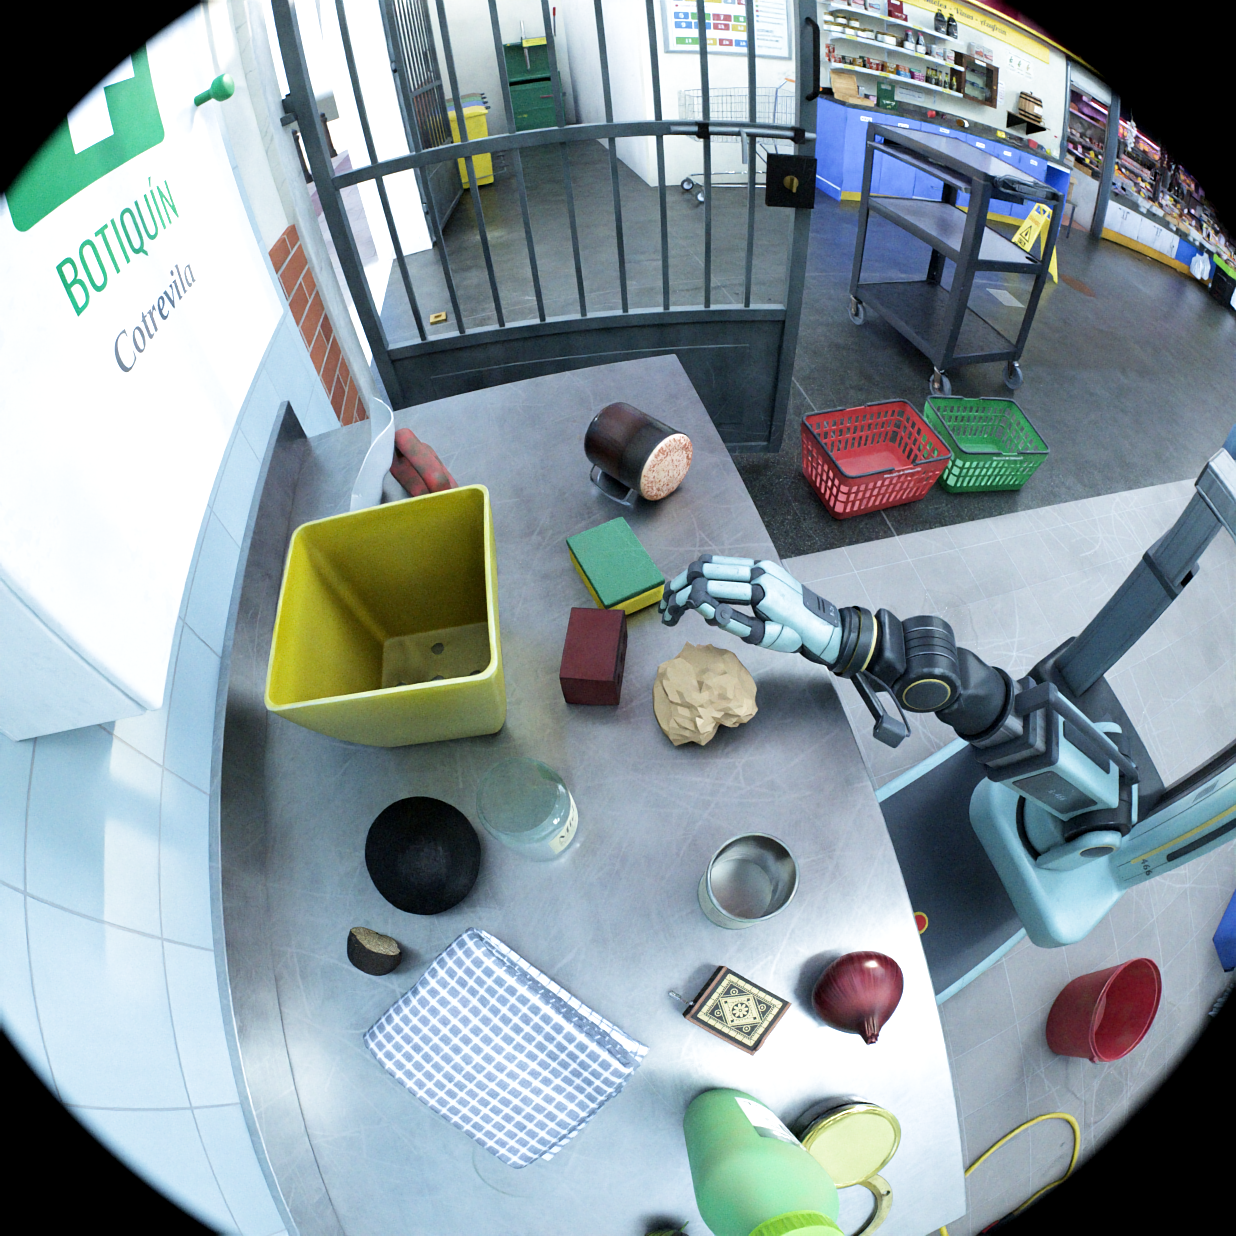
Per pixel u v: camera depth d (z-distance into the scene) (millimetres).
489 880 490
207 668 512
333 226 1167
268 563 668
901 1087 344
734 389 1739
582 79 4573
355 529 527
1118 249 3930
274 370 768
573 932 461
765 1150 210
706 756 539
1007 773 543
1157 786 679
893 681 500
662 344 1602
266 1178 251
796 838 489
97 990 220
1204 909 909
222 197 310
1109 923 1021
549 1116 324
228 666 535
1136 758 718
